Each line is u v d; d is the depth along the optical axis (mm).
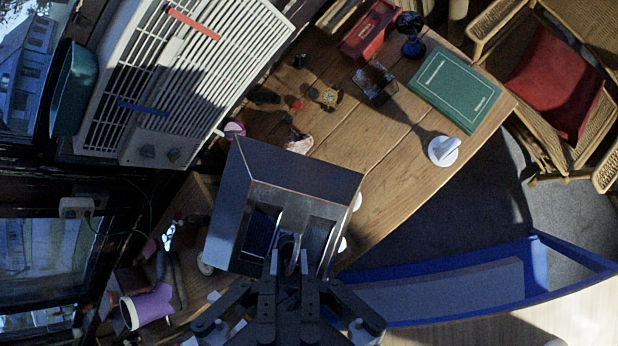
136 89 428
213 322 145
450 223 1102
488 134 471
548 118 559
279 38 526
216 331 145
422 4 946
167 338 935
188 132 579
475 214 1041
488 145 1027
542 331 340
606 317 242
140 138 495
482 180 1035
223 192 285
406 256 1198
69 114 369
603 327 240
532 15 620
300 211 246
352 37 611
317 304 156
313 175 276
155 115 479
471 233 1042
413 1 895
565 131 517
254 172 247
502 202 974
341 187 275
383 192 591
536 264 750
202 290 743
